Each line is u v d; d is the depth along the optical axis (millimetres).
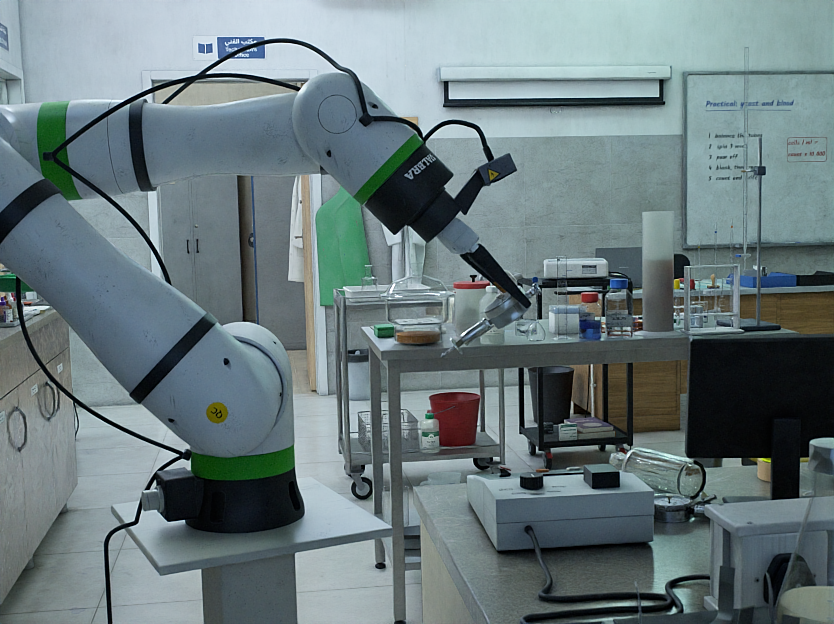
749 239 7618
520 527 1350
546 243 7426
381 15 7110
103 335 1176
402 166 1229
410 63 7169
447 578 1408
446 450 4827
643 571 1279
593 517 1359
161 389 1179
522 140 7330
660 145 7474
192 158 1353
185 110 1360
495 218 7357
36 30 6810
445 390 7368
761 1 7475
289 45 7044
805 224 7668
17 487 3575
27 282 1191
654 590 1217
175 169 1359
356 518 1418
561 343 3274
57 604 3575
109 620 1380
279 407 1285
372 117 1217
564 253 7452
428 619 1596
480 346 3239
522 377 5475
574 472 1520
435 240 7312
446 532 1445
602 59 7354
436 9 7158
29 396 3812
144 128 1335
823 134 7620
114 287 1176
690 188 7518
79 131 1287
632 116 7424
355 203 7127
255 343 1307
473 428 4917
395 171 1322
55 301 1185
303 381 7873
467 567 1307
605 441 5179
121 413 6827
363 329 3728
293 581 1428
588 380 5957
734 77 7484
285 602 1425
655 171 7487
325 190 7172
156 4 6899
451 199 1269
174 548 1312
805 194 7645
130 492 4946
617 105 7401
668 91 7443
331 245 7153
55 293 1178
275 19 7015
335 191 7182
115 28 6877
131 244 7025
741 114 7518
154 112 1349
